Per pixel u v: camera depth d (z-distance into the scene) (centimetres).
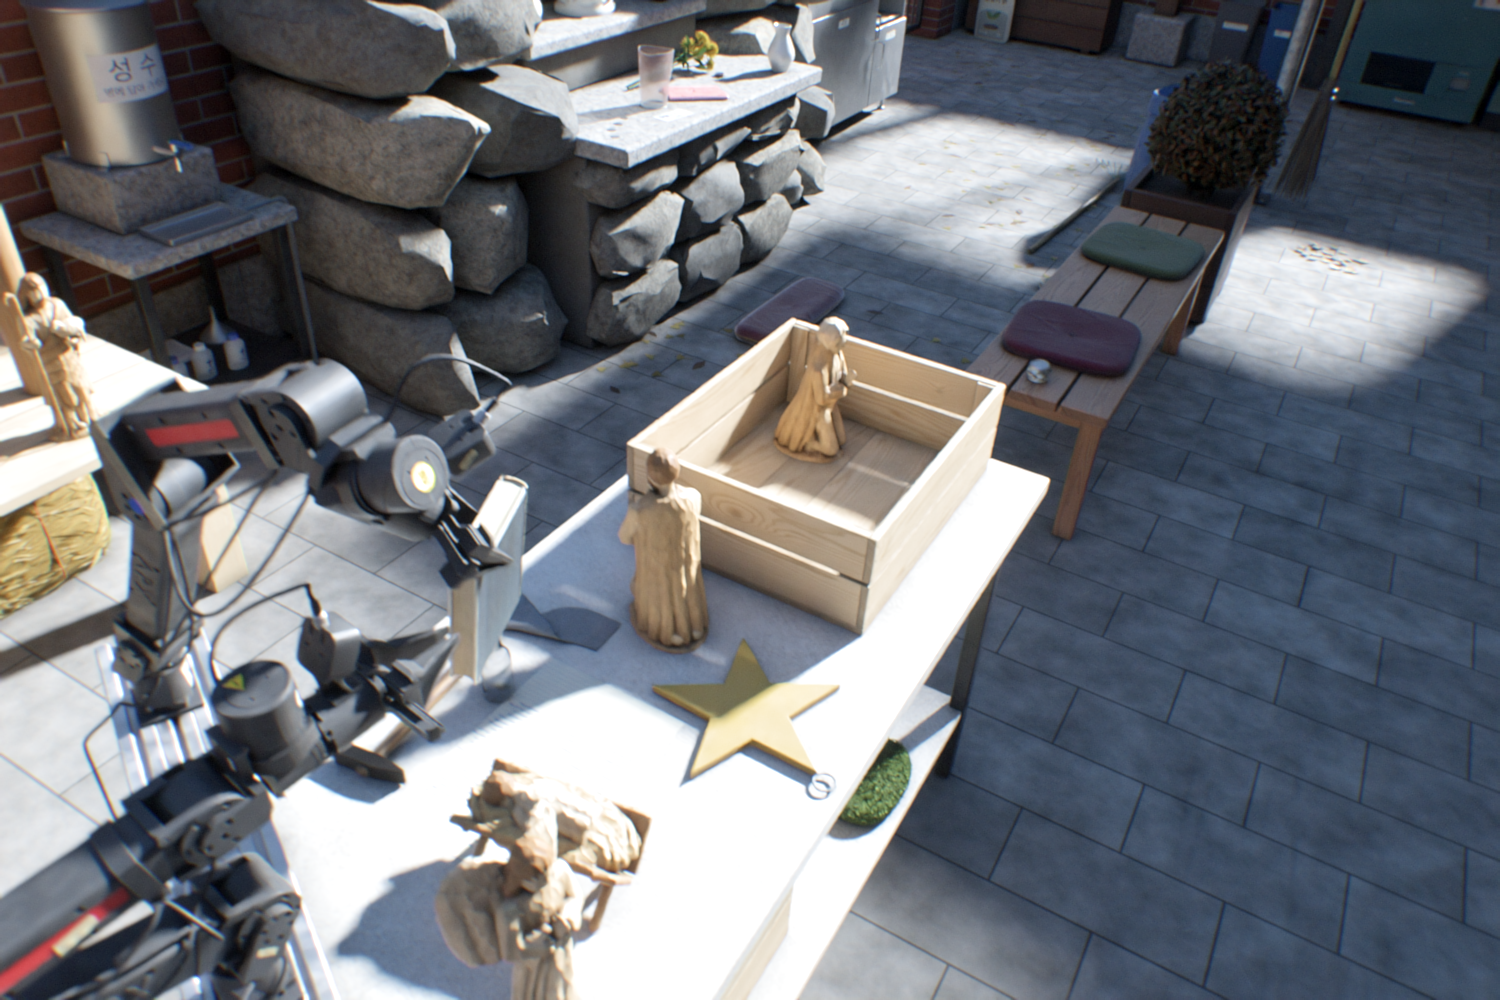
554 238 351.8
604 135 329.8
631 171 333.7
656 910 114.8
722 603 155.3
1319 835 219.4
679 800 126.6
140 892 82.3
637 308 362.3
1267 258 471.5
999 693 246.7
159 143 273.9
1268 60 718.5
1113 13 757.2
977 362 283.6
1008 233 477.4
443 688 136.4
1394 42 652.8
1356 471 333.5
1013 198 514.3
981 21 775.8
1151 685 251.7
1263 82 392.2
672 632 145.1
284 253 300.8
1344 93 678.1
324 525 281.8
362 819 121.9
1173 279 334.1
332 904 113.1
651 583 143.2
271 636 247.7
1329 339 408.8
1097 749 234.7
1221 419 354.6
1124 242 351.6
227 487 292.6
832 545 146.1
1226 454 337.0
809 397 178.1
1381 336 413.7
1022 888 205.1
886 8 597.8
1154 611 273.4
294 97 294.5
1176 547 296.0
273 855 112.9
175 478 103.2
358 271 313.2
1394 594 284.9
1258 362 389.7
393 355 318.3
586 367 357.7
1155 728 240.7
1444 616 278.7
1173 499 315.0
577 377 352.0
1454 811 226.5
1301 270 462.7
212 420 93.6
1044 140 592.4
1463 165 600.8
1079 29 756.7
